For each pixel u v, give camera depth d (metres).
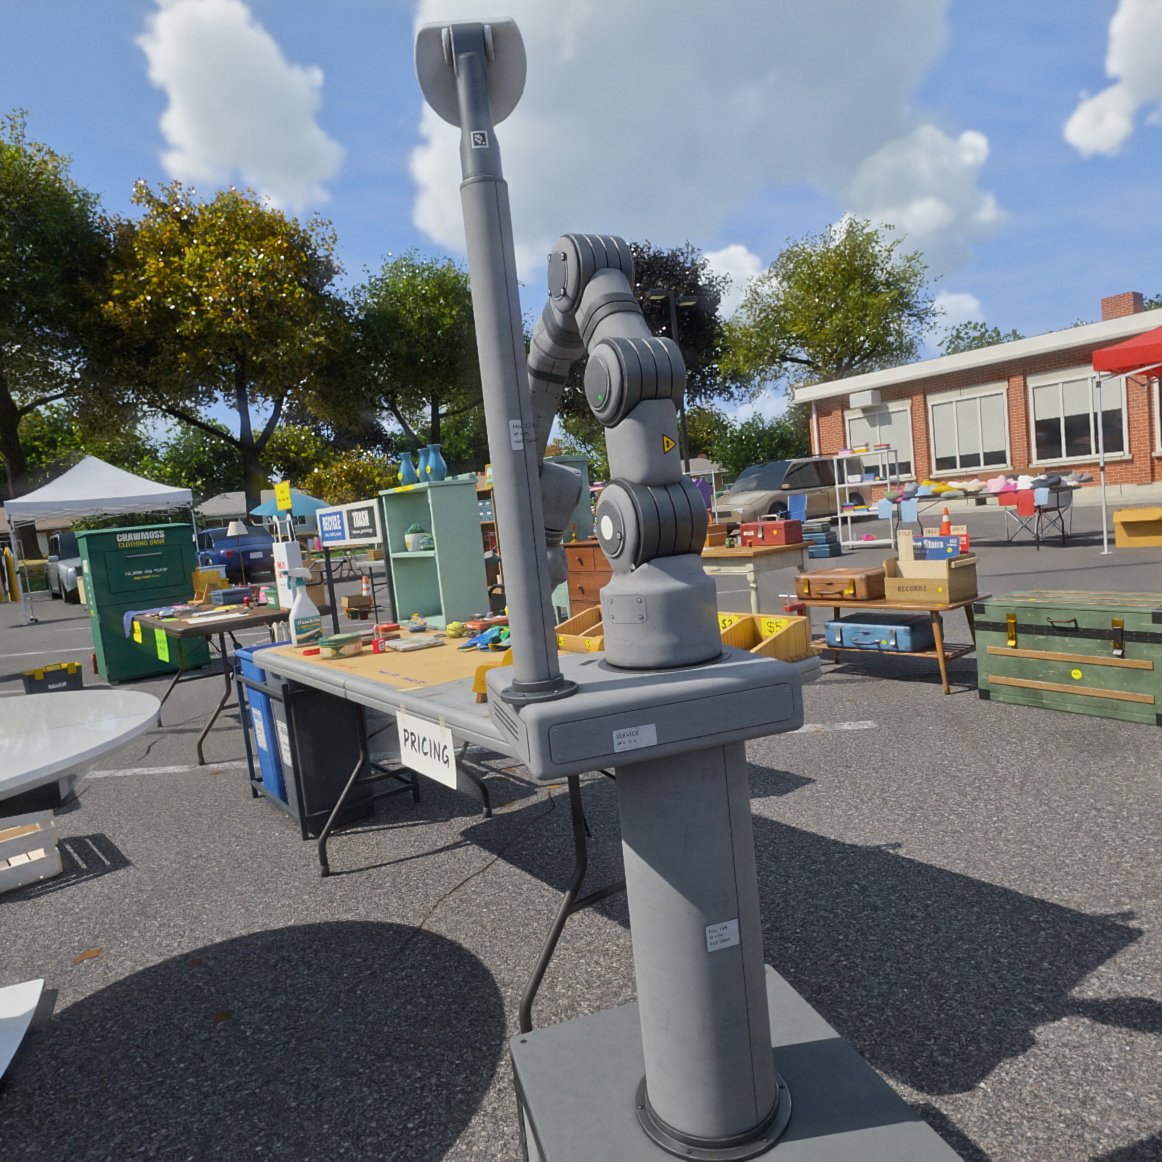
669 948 0.982
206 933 2.324
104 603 6.911
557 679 0.897
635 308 1.022
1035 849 2.307
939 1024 1.621
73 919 2.506
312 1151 1.459
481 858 2.640
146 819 3.375
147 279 31.316
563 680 0.909
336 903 2.427
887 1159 0.958
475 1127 1.476
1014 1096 1.416
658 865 0.975
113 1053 1.808
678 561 0.985
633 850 1.003
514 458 0.869
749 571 4.734
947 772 2.964
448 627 2.564
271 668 2.565
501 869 2.542
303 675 2.307
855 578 4.369
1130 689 3.292
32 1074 1.764
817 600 4.558
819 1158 0.970
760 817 2.735
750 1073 0.998
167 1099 1.638
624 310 1.013
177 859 2.903
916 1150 0.967
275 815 3.259
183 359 29.594
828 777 3.039
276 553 3.694
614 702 0.867
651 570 0.974
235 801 3.489
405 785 3.209
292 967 2.092
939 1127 1.367
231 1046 1.789
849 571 4.544
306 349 29.110
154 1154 1.492
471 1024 1.778
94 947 2.311
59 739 1.609
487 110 0.847
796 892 2.206
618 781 1.018
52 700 2.075
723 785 0.966
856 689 4.267
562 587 6.774
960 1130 1.356
